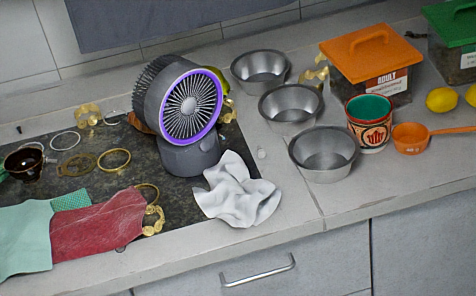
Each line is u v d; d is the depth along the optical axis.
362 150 1.462
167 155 1.454
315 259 1.437
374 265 1.494
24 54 1.652
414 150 1.426
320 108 1.510
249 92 1.669
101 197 1.473
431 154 1.434
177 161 1.450
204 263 1.335
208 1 1.400
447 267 1.559
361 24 1.807
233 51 1.761
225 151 1.531
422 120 1.519
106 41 1.398
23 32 1.620
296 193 1.402
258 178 1.450
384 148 1.468
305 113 1.592
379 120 1.395
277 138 1.541
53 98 1.715
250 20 1.744
